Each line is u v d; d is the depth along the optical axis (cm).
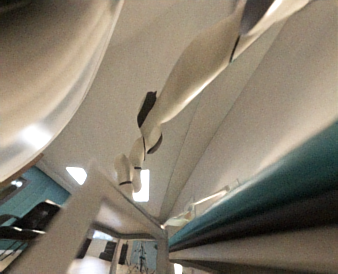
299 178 11.9
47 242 9.3
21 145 26.5
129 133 174.3
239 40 34.8
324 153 11.0
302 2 28.0
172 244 48.8
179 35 118.0
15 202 274.0
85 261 271.9
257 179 14.3
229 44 36.0
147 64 128.6
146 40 121.5
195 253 32.3
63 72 23.2
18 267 8.2
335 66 73.0
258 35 33.4
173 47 121.3
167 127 159.7
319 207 11.5
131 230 44.4
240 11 34.7
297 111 78.3
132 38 122.6
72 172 295.9
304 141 12.6
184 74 38.5
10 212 268.8
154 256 371.7
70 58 25.0
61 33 31.4
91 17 31.8
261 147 88.4
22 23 40.9
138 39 122.2
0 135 15.3
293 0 26.5
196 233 27.2
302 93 79.8
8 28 38.4
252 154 92.6
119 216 30.5
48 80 20.6
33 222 133.2
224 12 112.4
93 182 13.7
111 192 16.3
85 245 310.1
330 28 81.4
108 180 16.1
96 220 41.6
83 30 29.0
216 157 133.4
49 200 330.1
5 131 15.6
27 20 42.6
